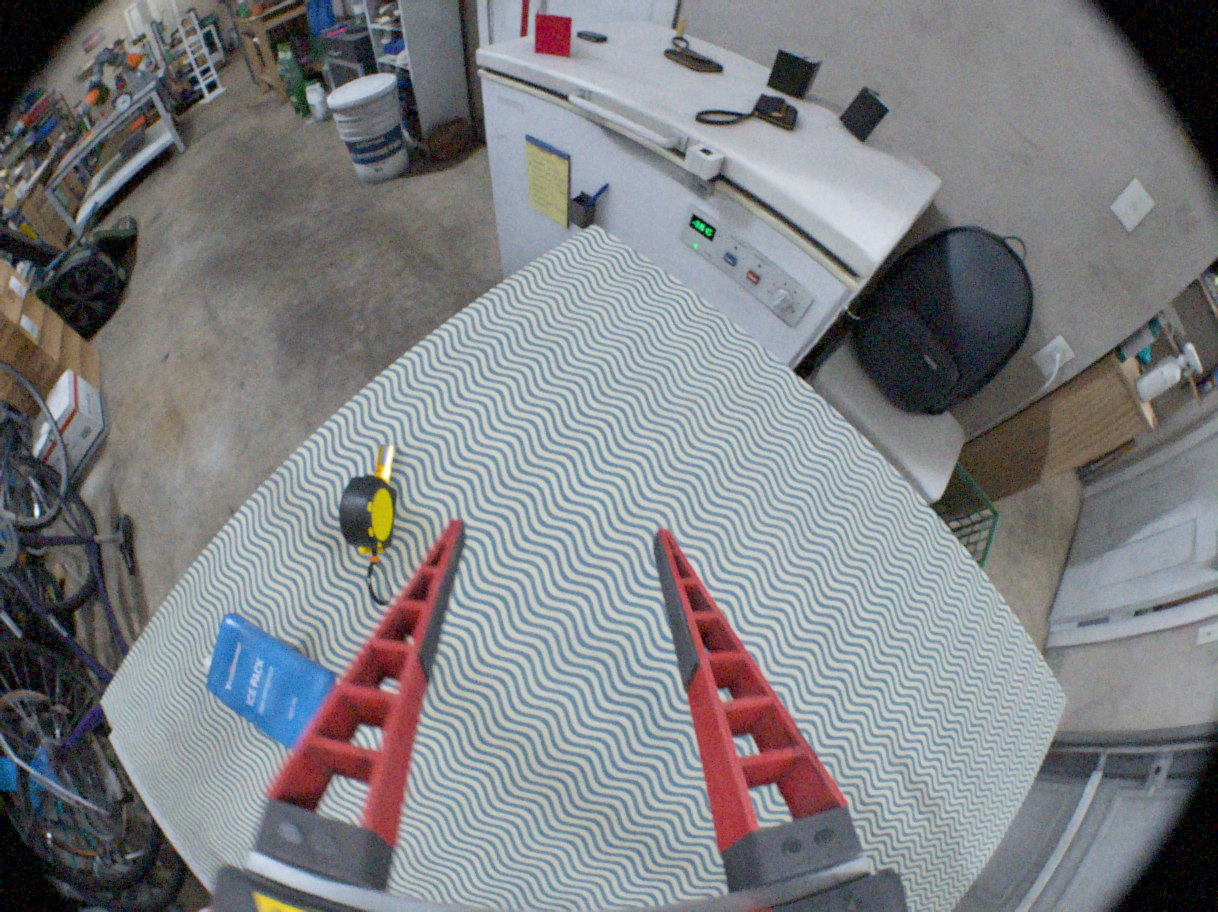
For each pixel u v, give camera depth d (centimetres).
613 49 63.1
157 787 28.5
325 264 145.8
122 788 63.9
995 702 41.5
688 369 55.1
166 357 127.4
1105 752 46.3
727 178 54.1
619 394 53.0
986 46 31.6
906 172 56.6
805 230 49.9
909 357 74.7
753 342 57.6
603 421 51.6
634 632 43.8
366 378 129.3
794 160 50.7
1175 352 61.7
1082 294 50.1
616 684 41.8
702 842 35.8
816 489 50.8
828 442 53.2
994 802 35.3
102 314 127.6
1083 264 46.0
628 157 62.8
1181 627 40.6
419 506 46.6
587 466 49.6
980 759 38.3
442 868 32.7
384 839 6.0
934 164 63.5
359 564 43.8
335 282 142.6
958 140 54.3
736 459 51.3
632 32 69.7
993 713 40.9
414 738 8.9
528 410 51.4
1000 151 47.8
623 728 40.3
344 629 41.2
